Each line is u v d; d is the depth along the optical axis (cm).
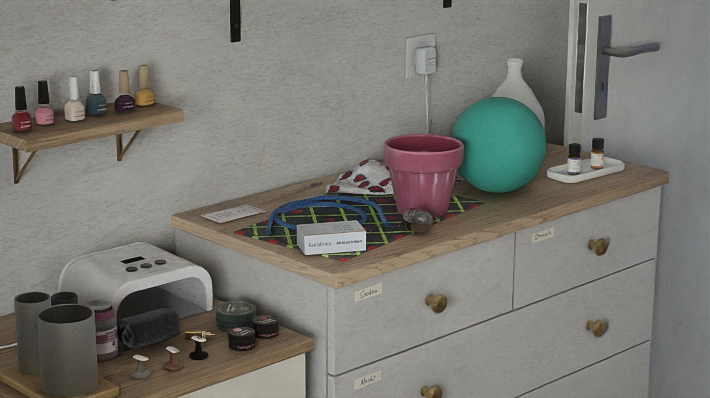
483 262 267.4
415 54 307.6
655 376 362.6
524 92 307.3
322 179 293.4
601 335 297.5
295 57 286.5
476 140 276.0
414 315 257.6
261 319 242.3
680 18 338.1
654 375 362.2
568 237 283.1
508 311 275.4
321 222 266.1
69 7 249.7
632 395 309.9
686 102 346.9
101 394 217.7
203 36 270.3
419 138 275.4
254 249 254.9
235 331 237.3
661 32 334.2
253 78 280.4
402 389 259.5
